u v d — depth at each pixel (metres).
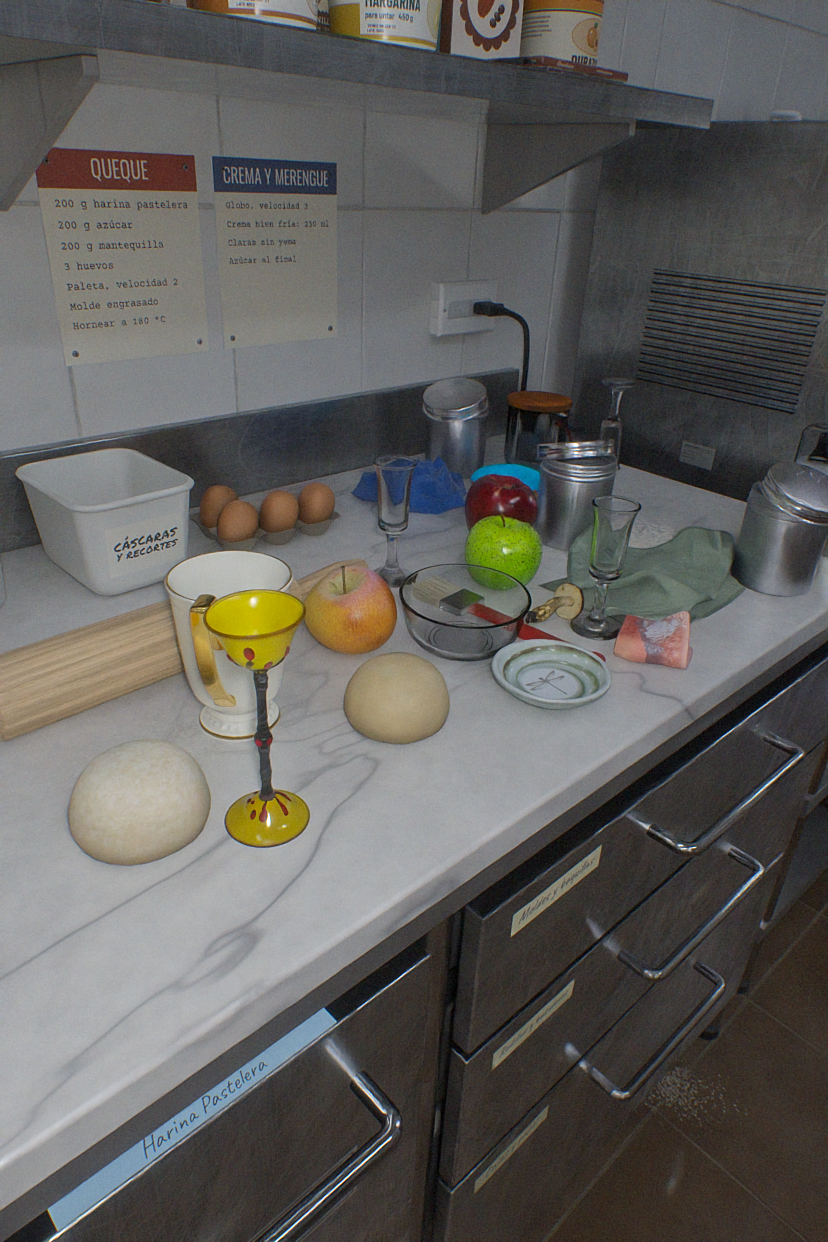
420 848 0.513
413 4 0.703
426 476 1.019
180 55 0.566
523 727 0.630
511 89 0.771
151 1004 0.410
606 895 0.729
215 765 0.575
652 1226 1.145
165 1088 0.396
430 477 1.020
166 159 0.850
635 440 1.324
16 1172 0.349
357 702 0.597
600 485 0.897
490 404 1.303
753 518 0.841
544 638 0.736
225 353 0.982
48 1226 0.398
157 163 0.845
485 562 0.805
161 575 0.806
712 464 1.239
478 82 0.742
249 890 0.477
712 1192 1.186
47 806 0.531
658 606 0.805
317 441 1.097
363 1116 0.568
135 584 0.790
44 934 0.444
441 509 1.013
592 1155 1.066
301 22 0.642
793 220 1.056
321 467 1.119
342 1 0.708
